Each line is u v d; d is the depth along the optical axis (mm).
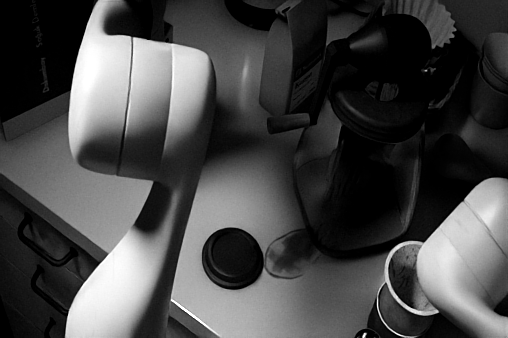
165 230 567
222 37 1308
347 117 935
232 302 1073
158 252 579
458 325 532
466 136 1237
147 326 612
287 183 1170
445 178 1193
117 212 1132
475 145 1229
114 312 605
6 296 1640
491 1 1206
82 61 506
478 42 1282
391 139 932
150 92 501
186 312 1065
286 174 1177
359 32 874
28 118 1174
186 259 1101
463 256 514
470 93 1244
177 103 506
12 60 1067
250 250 1094
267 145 1201
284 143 1205
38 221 1247
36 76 1117
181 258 1101
